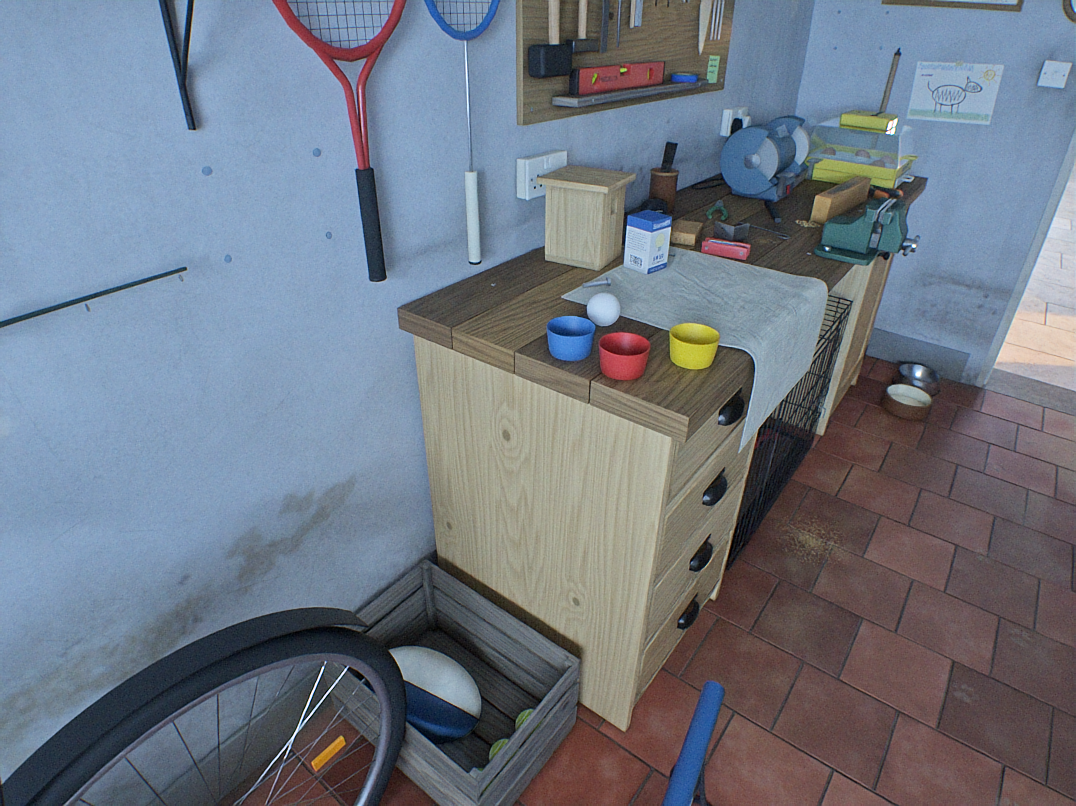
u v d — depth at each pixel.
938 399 2.577
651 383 0.952
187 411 0.934
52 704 0.900
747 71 2.133
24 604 0.827
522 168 1.336
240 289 0.940
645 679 1.353
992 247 2.421
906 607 1.664
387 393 1.267
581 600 1.265
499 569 1.409
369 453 1.282
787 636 1.592
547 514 1.214
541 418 1.109
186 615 1.048
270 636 0.763
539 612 1.382
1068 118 2.103
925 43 2.276
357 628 1.365
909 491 2.077
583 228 1.325
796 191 1.983
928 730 1.365
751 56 2.122
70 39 0.665
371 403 1.239
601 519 1.123
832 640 1.579
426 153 1.138
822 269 1.379
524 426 1.147
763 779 1.284
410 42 1.032
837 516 1.975
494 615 1.394
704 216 1.720
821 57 2.518
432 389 1.277
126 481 0.893
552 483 1.165
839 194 1.682
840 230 1.438
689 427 0.887
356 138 0.965
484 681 1.477
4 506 0.769
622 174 1.336
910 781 1.270
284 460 1.115
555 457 1.129
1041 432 2.371
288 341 1.041
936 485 2.102
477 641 1.501
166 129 0.781
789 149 1.825
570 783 1.283
